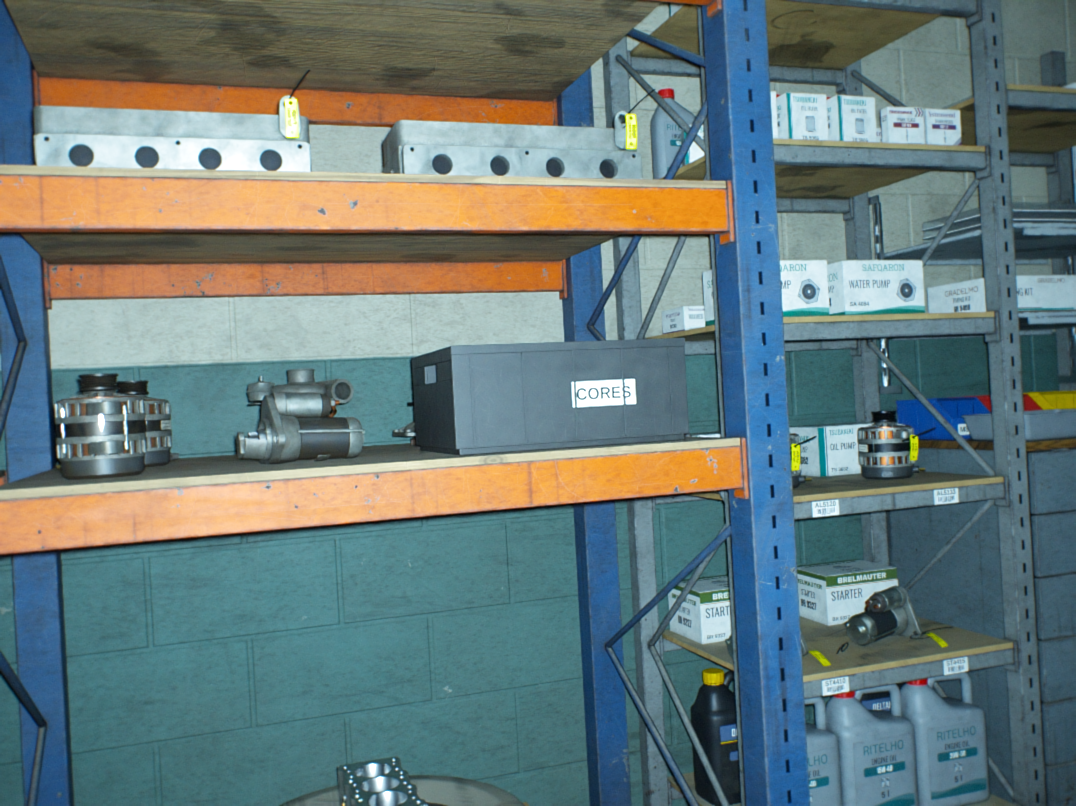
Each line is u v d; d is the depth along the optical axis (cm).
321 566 224.6
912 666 210.4
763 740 164.0
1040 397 262.0
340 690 225.4
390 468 145.9
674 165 190.9
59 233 172.0
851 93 265.6
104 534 133.4
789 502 166.2
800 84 267.6
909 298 217.8
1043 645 222.1
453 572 234.3
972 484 216.4
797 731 165.7
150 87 210.1
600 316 237.9
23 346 195.8
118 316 212.2
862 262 214.1
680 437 168.1
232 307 219.9
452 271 230.2
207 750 216.0
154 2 170.9
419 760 230.8
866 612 224.6
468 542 235.6
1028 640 219.2
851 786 212.7
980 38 220.3
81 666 208.5
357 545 227.3
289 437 158.3
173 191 137.1
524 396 158.6
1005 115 220.4
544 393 159.9
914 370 277.5
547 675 241.2
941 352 280.5
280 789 220.7
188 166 146.0
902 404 263.5
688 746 253.0
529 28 192.1
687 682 253.1
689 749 252.9
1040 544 222.3
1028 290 234.4
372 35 191.3
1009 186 220.3
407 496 146.6
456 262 230.5
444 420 161.5
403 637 230.2
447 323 235.1
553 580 242.2
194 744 215.2
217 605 217.3
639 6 184.2
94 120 143.1
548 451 153.8
